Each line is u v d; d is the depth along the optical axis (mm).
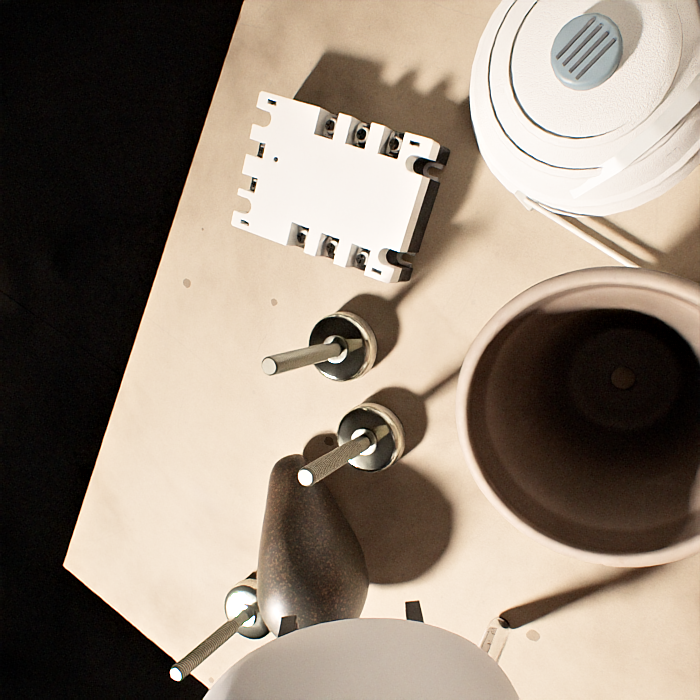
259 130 335
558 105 260
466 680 121
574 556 236
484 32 294
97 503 479
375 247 320
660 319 266
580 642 345
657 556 223
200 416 423
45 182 1462
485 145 303
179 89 1272
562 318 259
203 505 437
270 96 328
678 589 319
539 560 346
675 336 278
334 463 313
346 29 335
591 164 269
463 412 243
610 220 301
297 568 336
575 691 352
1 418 1678
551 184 284
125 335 1449
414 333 351
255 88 363
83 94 1371
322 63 344
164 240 1355
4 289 1583
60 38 1368
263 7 352
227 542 434
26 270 1539
